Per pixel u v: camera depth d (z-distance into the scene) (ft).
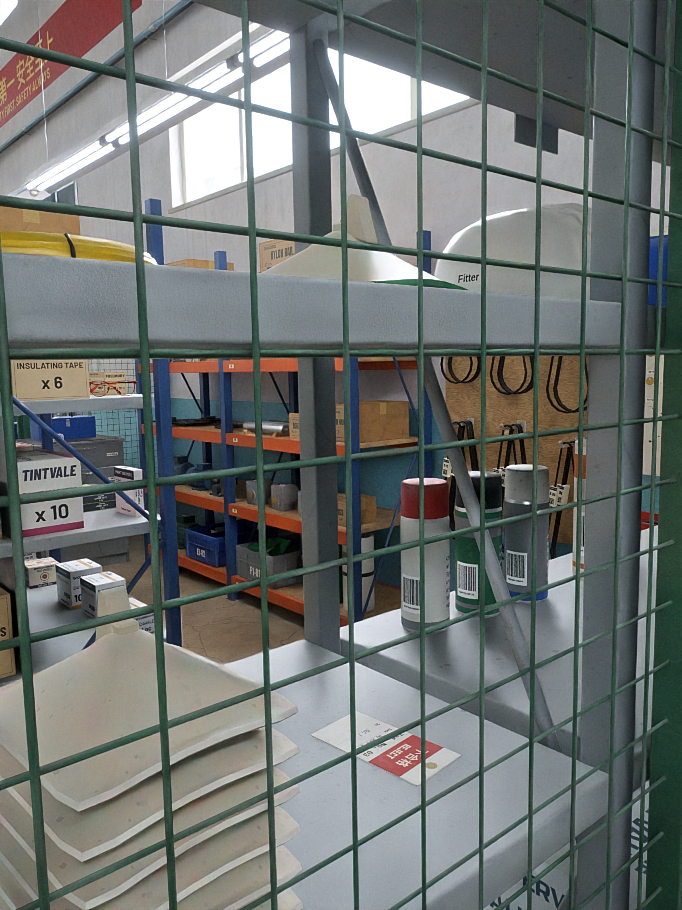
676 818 1.973
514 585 3.554
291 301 1.213
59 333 0.971
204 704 1.430
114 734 1.313
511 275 2.639
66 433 17.704
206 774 1.389
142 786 1.328
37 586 8.868
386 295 1.353
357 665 2.850
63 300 0.971
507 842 1.781
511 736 2.287
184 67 18.413
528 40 2.930
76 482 6.584
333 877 1.670
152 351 0.915
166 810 0.969
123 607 1.542
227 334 1.139
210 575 15.689
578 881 2.191
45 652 6.822
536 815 1.885
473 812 1.903
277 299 1.195
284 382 16.437
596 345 1.841
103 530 6.635
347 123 2.715
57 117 24.923
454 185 12.266
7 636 6.270
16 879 1.512
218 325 1.127
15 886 1.496
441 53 1.206
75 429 17.839
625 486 1.975
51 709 1.413
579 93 3.518
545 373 11.057
